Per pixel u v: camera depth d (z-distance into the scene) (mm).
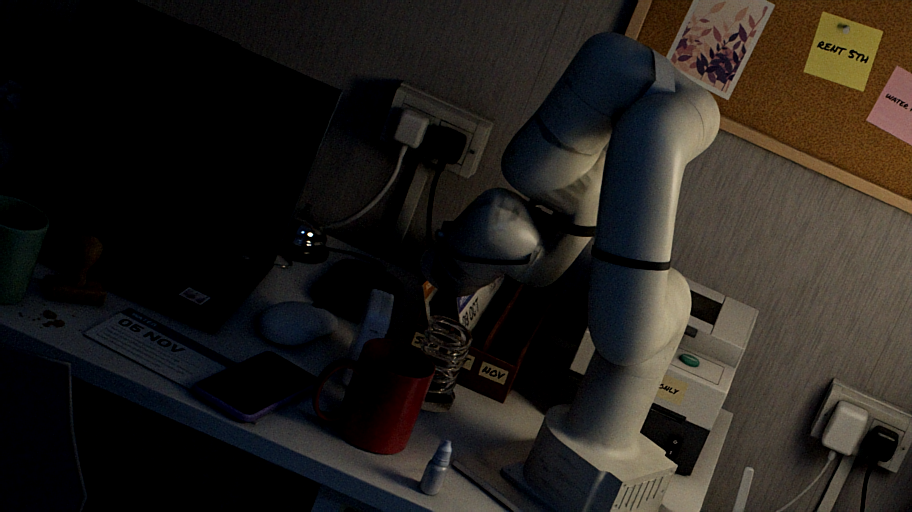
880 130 2790
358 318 2715
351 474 2404
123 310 2512
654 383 2464
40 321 2418
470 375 2677
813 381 2935
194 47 2695
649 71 2349
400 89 2818
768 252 2877
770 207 2855
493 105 2846
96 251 2457
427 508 2408
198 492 2783
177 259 2634
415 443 2518
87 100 2701
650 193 2271
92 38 2691
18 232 2373
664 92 2320
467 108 2852
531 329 2884
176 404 2395
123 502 2718
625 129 2266
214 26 2850
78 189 2690
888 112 2776
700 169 2847
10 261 2388
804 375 2934
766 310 2906
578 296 2929
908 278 2869
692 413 2676
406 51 2833
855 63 2759
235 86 2702
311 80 2703
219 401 2401
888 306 2886
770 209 2856
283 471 2547
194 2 2841
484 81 2836
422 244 2927
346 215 2924
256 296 2670
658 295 2315
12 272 2397
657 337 2342
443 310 2731
